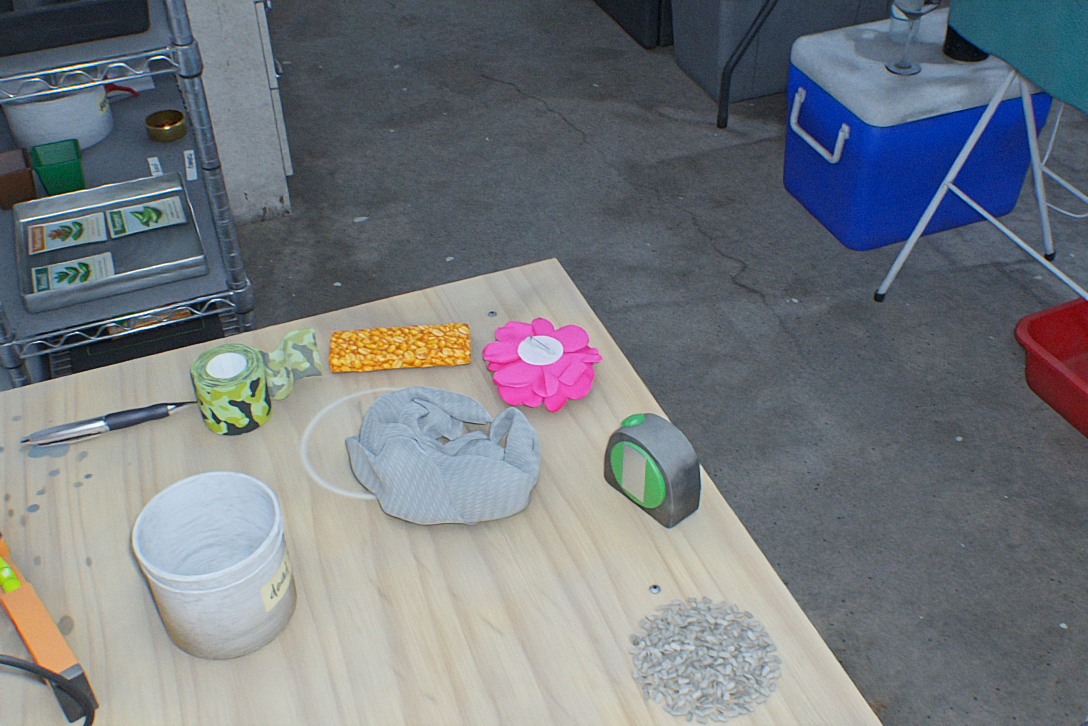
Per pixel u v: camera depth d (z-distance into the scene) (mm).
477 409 926
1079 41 1821
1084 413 2186
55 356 2455
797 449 2211
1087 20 1796
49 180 1907
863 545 2031
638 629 801
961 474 2155
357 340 1017
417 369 1010
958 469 2165
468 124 3168
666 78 3351
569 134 3119
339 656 788
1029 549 2018
